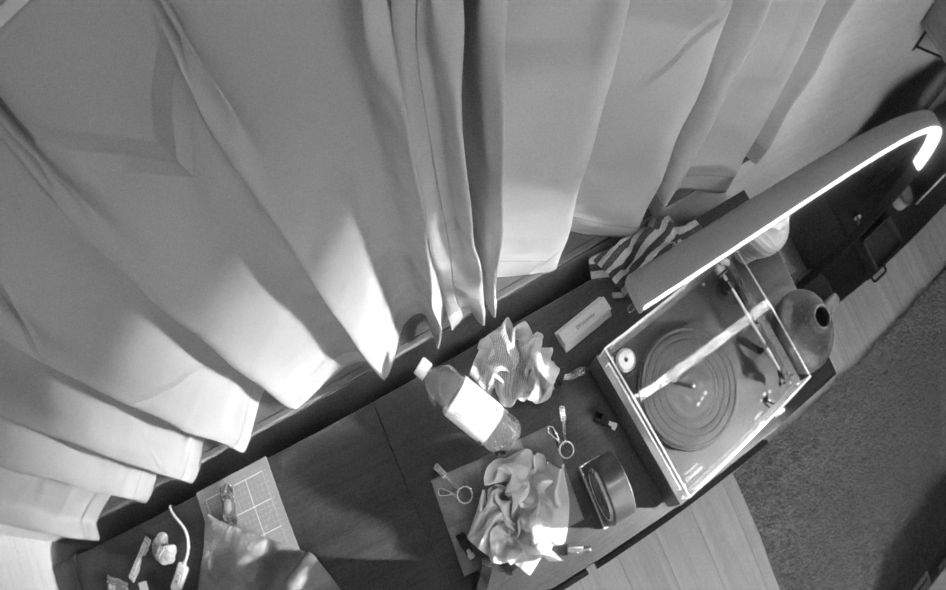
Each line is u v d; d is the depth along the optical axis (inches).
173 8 13.37
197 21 14.55
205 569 39.21
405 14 18.16
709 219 47.63
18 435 24.22
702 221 47.57
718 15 24.64
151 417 33.71
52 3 10.68
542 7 22.27
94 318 22.02
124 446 30.32
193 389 31.91
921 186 69.35
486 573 35.64
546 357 42.60
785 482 73.40
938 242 85.38
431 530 40.66
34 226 16.60
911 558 68.72
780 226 39.92
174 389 29.58
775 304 45.36
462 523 40.69
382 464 42.08
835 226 69.80
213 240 23.63
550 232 39.26
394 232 32.44
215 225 23.16
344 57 20.31
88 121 14.61
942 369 77.14
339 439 42.60
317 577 38.75
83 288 20.73
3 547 32.37
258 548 39.53
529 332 44.80
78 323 20.95
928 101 83.82
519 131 29.73
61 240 18.35
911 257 84.43
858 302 82.06
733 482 74.61
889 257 65.49
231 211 23.49
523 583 39.47
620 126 33.96
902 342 78.80
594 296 45.71
